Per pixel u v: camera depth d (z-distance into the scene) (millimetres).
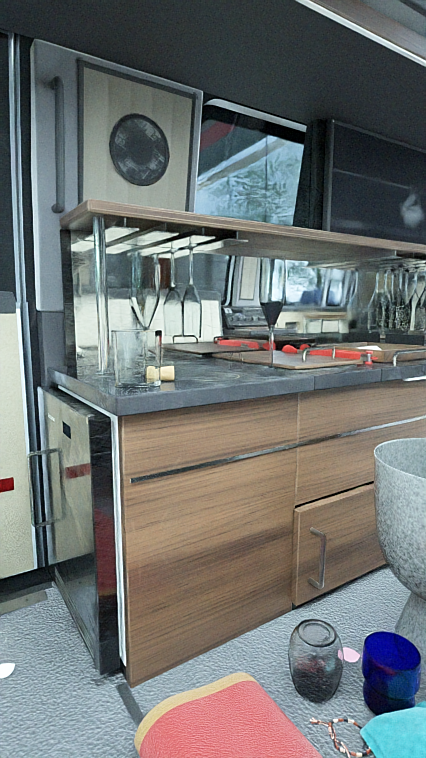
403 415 1045
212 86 996
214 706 631
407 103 1077
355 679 753
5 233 942
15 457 974
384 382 988
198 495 753
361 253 1310
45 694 723
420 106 1092
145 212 822
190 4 730
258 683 709
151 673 750
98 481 677
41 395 920
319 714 687
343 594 979
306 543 891
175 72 937
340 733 657
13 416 960
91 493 677
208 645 811
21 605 939
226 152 1178
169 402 675
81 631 804
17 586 994
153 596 731
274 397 817
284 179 1306
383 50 858
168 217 848
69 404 762
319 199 1189
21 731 659
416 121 1178
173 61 896
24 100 879
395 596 972
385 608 933
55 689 733
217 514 781
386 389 996
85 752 628
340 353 1073
